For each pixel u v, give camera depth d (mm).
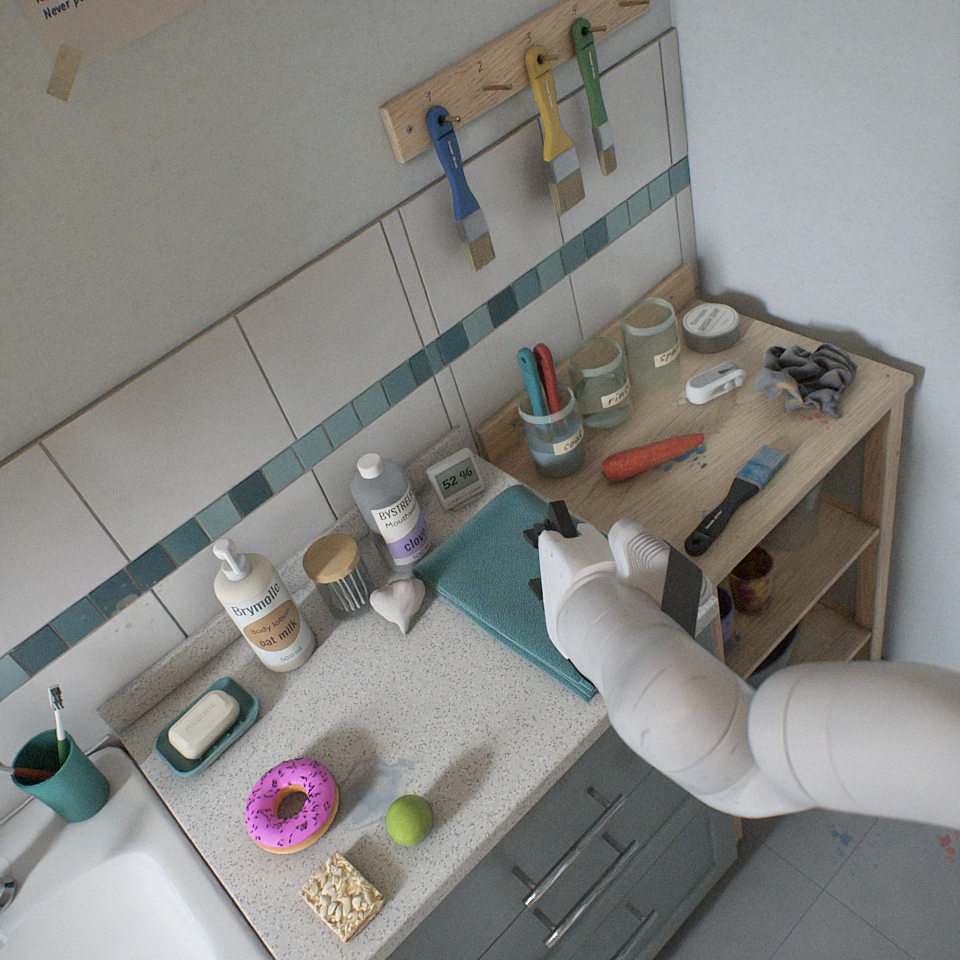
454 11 1122
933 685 395
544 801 1072
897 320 1401
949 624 1739
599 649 621
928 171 1218
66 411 1000
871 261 1371
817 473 1303
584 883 1262
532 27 1185
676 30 1374
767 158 1396
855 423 1351
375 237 1165
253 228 1060
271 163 1043
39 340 952
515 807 1004
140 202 964
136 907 1124
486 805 1011
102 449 1036
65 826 1116
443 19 1116
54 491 1018
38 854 1097
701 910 1691
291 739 1129
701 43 1358
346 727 1123
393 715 1120
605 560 708
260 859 1027
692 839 1475
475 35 1155
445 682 1136
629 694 527
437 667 1155
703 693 503
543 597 802
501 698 1102
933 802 382
